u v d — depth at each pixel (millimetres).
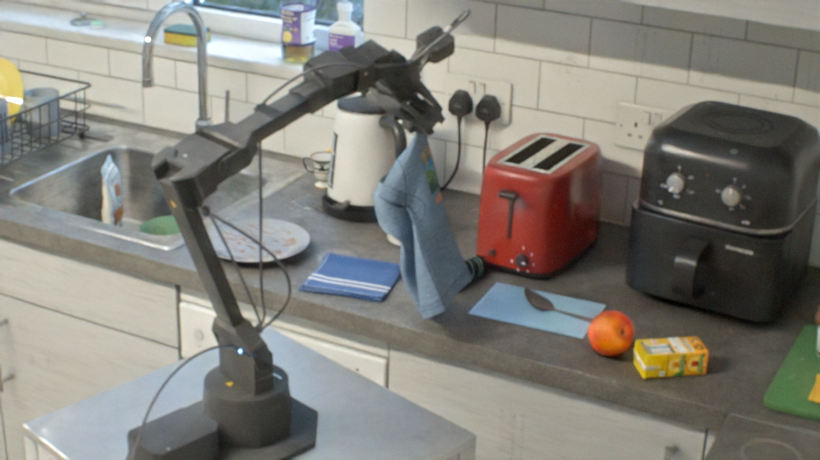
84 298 2560
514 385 2140
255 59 2916
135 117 3131
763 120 2230
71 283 2564
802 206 2180
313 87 1798
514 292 2304
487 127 2655
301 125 2905
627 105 2511
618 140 2543
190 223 1710
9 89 2917
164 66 3037
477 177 2733
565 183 2316
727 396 1984
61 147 2971
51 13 3289
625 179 2574
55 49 3185
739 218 2118
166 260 2403
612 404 2062
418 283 2091
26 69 3255
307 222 2582
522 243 2336
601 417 2080
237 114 2980
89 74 3158
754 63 2373
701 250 2134
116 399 1987
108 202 2816
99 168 2943
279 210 2637
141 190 2978
